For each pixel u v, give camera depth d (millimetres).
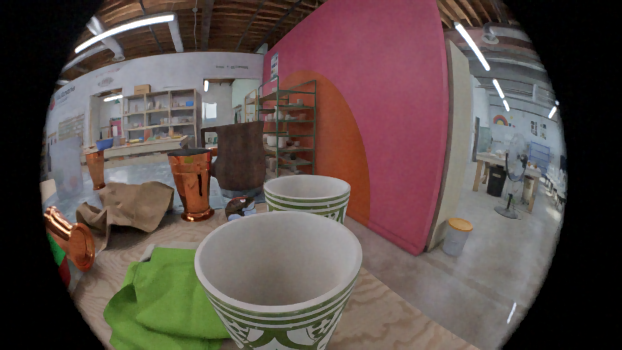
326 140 2673
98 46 1712
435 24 1043
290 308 55
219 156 438
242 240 120
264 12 3246
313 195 227
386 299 180
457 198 1660
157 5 1984
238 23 3540
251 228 124
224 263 106
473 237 1662
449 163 1353
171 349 91
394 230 1770
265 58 4688
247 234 122
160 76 3678
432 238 1531
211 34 3769
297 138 3450
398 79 1533
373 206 2013
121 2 1173
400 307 165
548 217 1395
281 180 213
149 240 256
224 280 103
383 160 1838
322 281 121
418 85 1367
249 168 437
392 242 1781
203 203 347
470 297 906
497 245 1392
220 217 365
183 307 134
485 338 475
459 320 753
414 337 123
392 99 1638
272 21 3623
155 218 299
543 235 1079
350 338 136
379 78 1724
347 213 2401
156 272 154
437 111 1263
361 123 2048
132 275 139
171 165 301
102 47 1815
